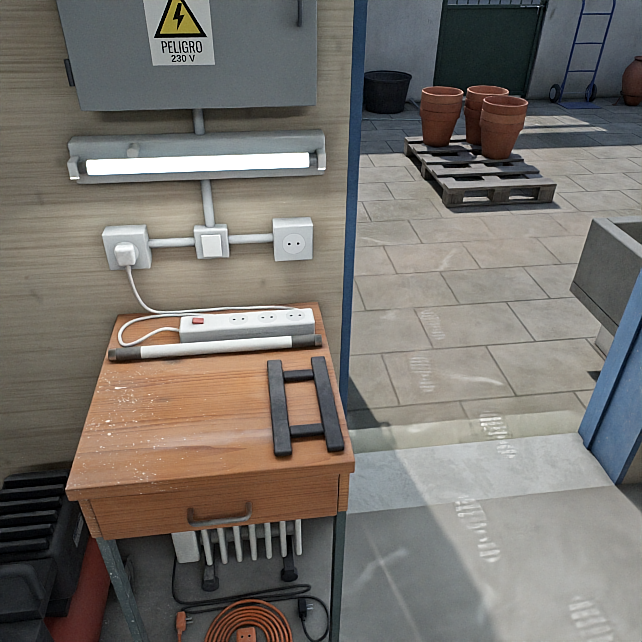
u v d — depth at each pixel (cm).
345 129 110.8
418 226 365.1
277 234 117.0
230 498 95.4
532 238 351.9
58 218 113.5
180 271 124.0
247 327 117.6
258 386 107.7
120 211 114.3
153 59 89.4
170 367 112.2
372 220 372.2
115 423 99.2
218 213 117.4
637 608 157.6
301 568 166.7
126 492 89.4
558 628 152.8
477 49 623.6
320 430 96.6
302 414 101.5
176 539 150.0
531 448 206.8
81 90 90.7
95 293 124.3
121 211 114.4
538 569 167.1
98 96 91.5
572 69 645.3
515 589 161.9
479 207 391.8
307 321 119.2
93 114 103.1
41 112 101.8
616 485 193.0
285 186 115.9
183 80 91.8
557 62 638.6
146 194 113.0
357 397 228.8
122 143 102.3
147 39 87.8
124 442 95.5
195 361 113.8
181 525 97.9
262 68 92.4
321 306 134.3
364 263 323.0
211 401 104.1
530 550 172.2
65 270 120.2
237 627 151.8
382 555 170.3
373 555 170.4
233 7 86.8
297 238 118.1
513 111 406.7
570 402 227.5
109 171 101.6
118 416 100.6
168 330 119.8
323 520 180.4
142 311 128.6
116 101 92.3
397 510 183.8
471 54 625.8
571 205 396.2
